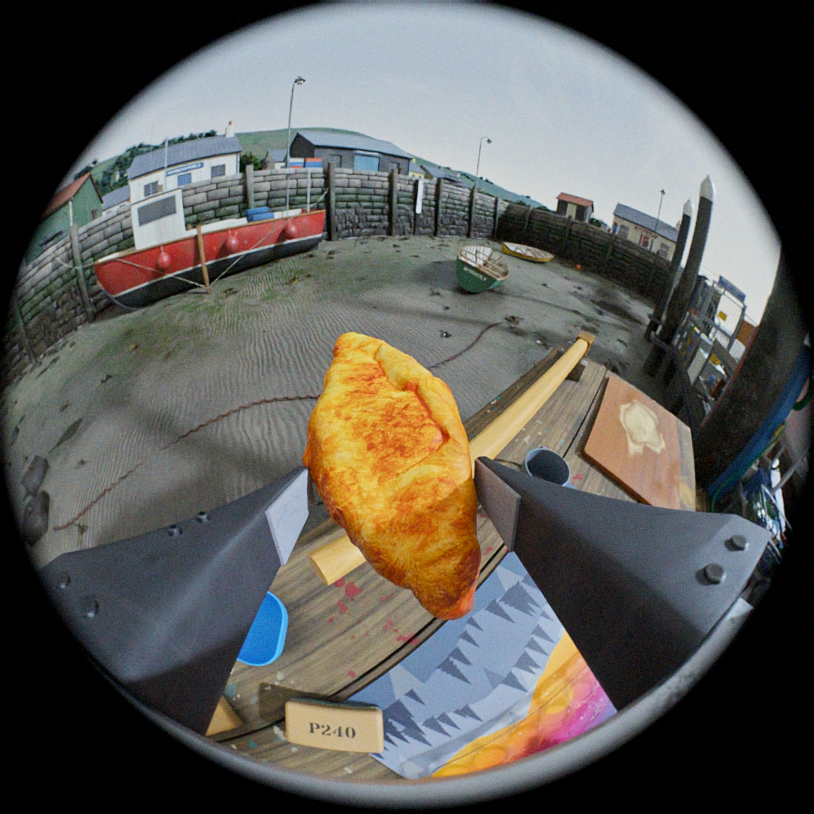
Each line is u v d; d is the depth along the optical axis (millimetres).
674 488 380
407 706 162
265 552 51
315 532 338
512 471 75
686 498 368
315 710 132
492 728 129
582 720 103
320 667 195
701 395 2434
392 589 287
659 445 485
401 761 95
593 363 802
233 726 83
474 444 367
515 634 233
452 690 179
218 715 87
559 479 385
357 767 82
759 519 429
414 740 122
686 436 536
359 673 196
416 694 176
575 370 683
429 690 180
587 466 454
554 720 118
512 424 405
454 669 202
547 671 183
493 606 266
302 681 175
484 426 527
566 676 170
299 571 290
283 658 194
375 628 245
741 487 857
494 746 105
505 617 253
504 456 470
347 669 198
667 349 4004
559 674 175
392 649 225
